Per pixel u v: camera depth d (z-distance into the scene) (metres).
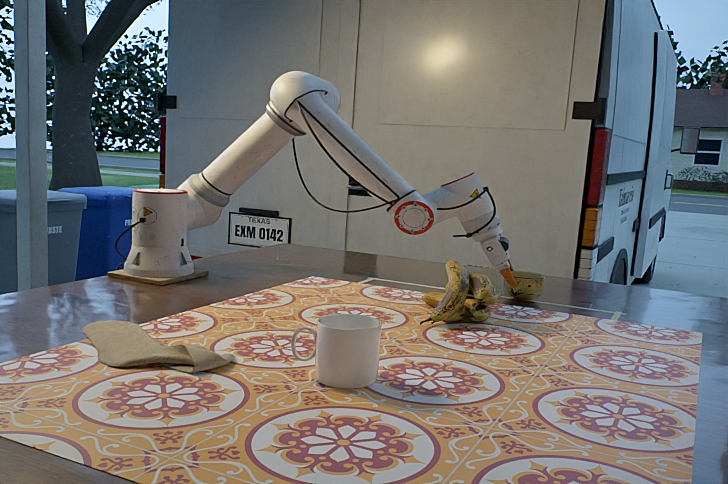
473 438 0.750
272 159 2.953
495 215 1.463
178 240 1.504
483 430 0.773
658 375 1.003
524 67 2.437
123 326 1.110
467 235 1.468
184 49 3.086
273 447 0.704
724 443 0.772
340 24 2.737
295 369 0.951
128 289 1.397
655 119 3.873
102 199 4.452
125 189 4.702
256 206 3.018
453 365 1.003
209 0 2.996
